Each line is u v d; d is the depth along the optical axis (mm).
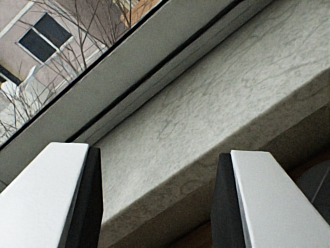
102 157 553
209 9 507
